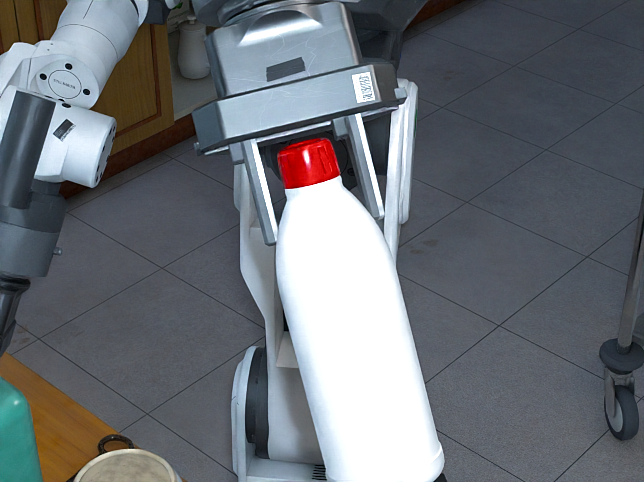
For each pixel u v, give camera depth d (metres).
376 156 1.226
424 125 3.250
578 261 2.749
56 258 2.757
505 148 3.153
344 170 1.218
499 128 3.237
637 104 3.345
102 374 2.435
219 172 3.056
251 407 1.390
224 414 2.342
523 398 2.379
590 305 2.619
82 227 2.857
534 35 3.697
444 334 2.539
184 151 3.139
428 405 0.721
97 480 1.025
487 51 3.608
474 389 2.400
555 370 2.447
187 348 2.501
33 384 1.200
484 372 2.442
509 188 2.997
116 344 2.511
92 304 2.620
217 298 2.637
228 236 2.828
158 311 2.600
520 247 2.793
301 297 0.689
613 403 2.250
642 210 2.056
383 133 1.212
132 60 2.846
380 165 1.236
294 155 0.687
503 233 2.839
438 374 2.436
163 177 3.037
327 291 0.682
